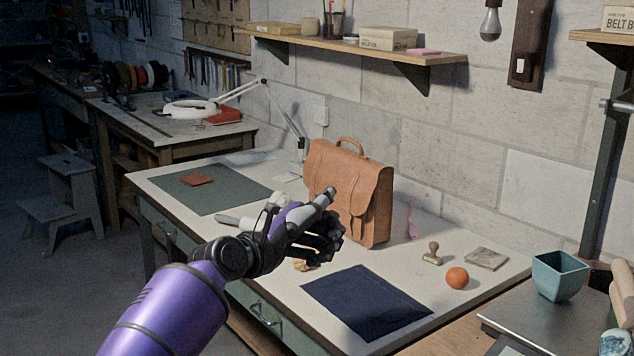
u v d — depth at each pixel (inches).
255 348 85.02
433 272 61.19
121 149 146.80
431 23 69.85
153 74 128.38
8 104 271.04
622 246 56.22
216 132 103.75
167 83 142.87
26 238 134.03
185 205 77.27
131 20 154.28
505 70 62.85
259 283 58.26
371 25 78.54
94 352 94.52
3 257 125.36
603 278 50.10
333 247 44.72
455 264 63.04
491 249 66.79
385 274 60.55
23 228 139.82
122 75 123.02
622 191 55.04
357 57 82.39
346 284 58.24
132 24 154.30
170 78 140.62
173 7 129.55
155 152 102.90
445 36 68.51
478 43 64.89
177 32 130.66
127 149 147.61
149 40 146.65
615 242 56.71
